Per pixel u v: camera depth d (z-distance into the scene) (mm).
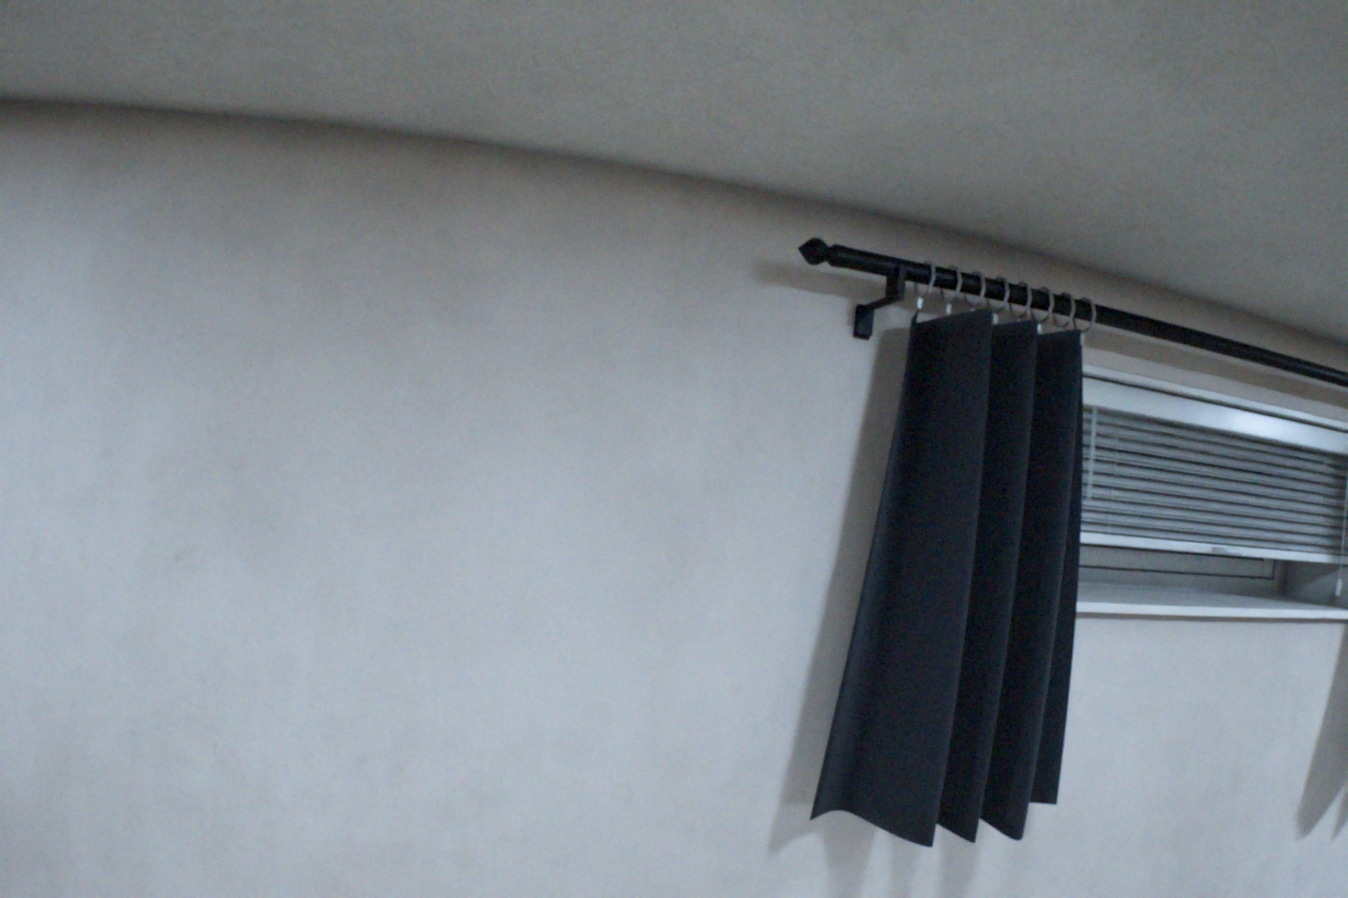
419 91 800
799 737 1027
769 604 1018
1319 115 562
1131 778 1142
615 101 793
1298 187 704
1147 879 1155
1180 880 1172
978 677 937
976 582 965
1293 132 602
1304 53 486
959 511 917
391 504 926
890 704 962
